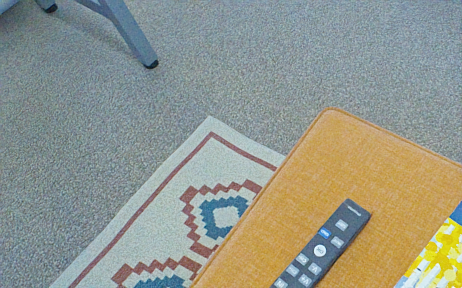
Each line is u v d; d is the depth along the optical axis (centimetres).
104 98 119.6
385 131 63.4
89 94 120.4
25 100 119.8
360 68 123.2
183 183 106.2
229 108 117.3
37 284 95.7
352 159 60.5
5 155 111.5
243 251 54.7
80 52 127.8
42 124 115.9
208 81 121.8
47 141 113.3
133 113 117.1
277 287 50.1
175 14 134.5
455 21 131.4
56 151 111.8
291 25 131.5
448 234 54.4
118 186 106.8
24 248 99.6
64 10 136.5
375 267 53.7
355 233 53.1
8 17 135.6
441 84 120.2
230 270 53.7
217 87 120.7
